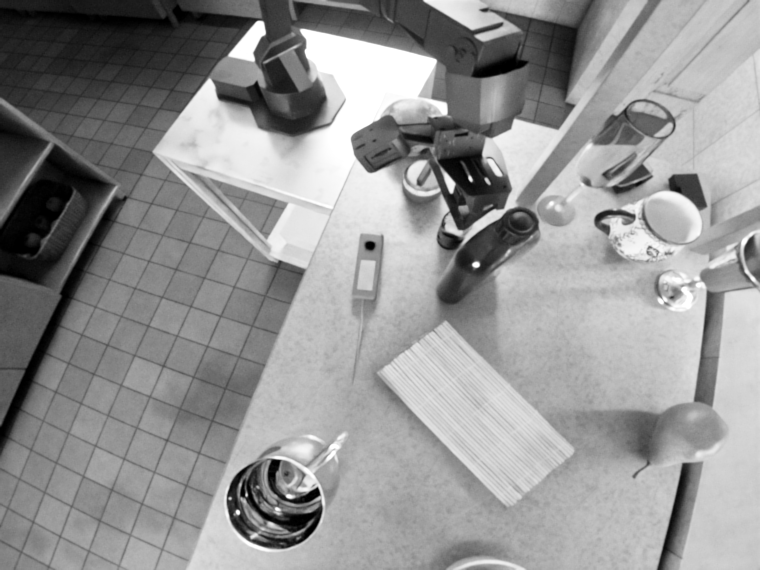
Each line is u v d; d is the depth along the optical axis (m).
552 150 0.390
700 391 0.458
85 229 1.483
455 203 0.351
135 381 1.411
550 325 0.468
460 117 0.286
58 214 1.501
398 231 0.510
